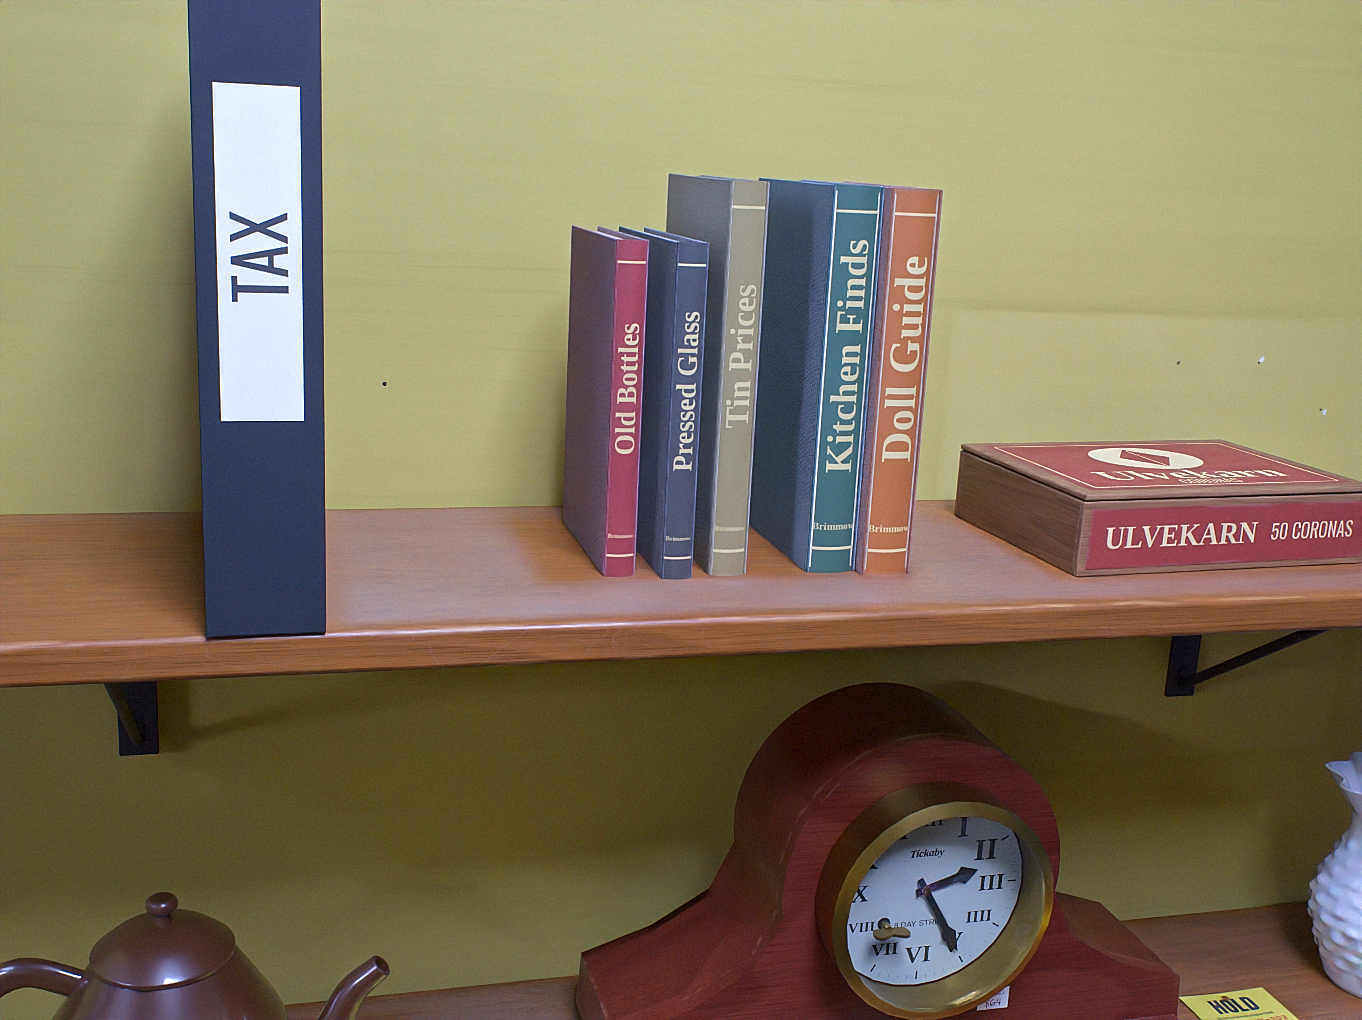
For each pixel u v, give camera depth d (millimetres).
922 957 947
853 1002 942
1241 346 1098
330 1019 863
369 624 719
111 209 875
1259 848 1218
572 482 900
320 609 700
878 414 826
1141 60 1022
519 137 926
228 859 991
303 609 698
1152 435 1097
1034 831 946
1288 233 1085
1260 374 1108
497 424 967
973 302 1033
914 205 799
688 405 797
